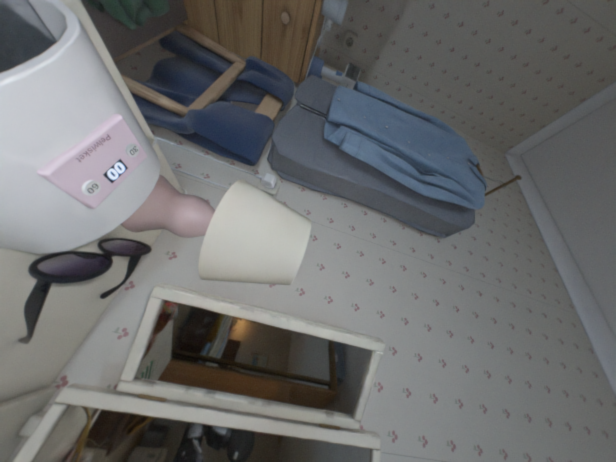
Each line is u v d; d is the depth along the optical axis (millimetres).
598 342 803
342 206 723
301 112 706
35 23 177
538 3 846
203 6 783
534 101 1139
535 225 1106
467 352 613
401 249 719
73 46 153
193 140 602
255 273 354
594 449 599
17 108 132
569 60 971
